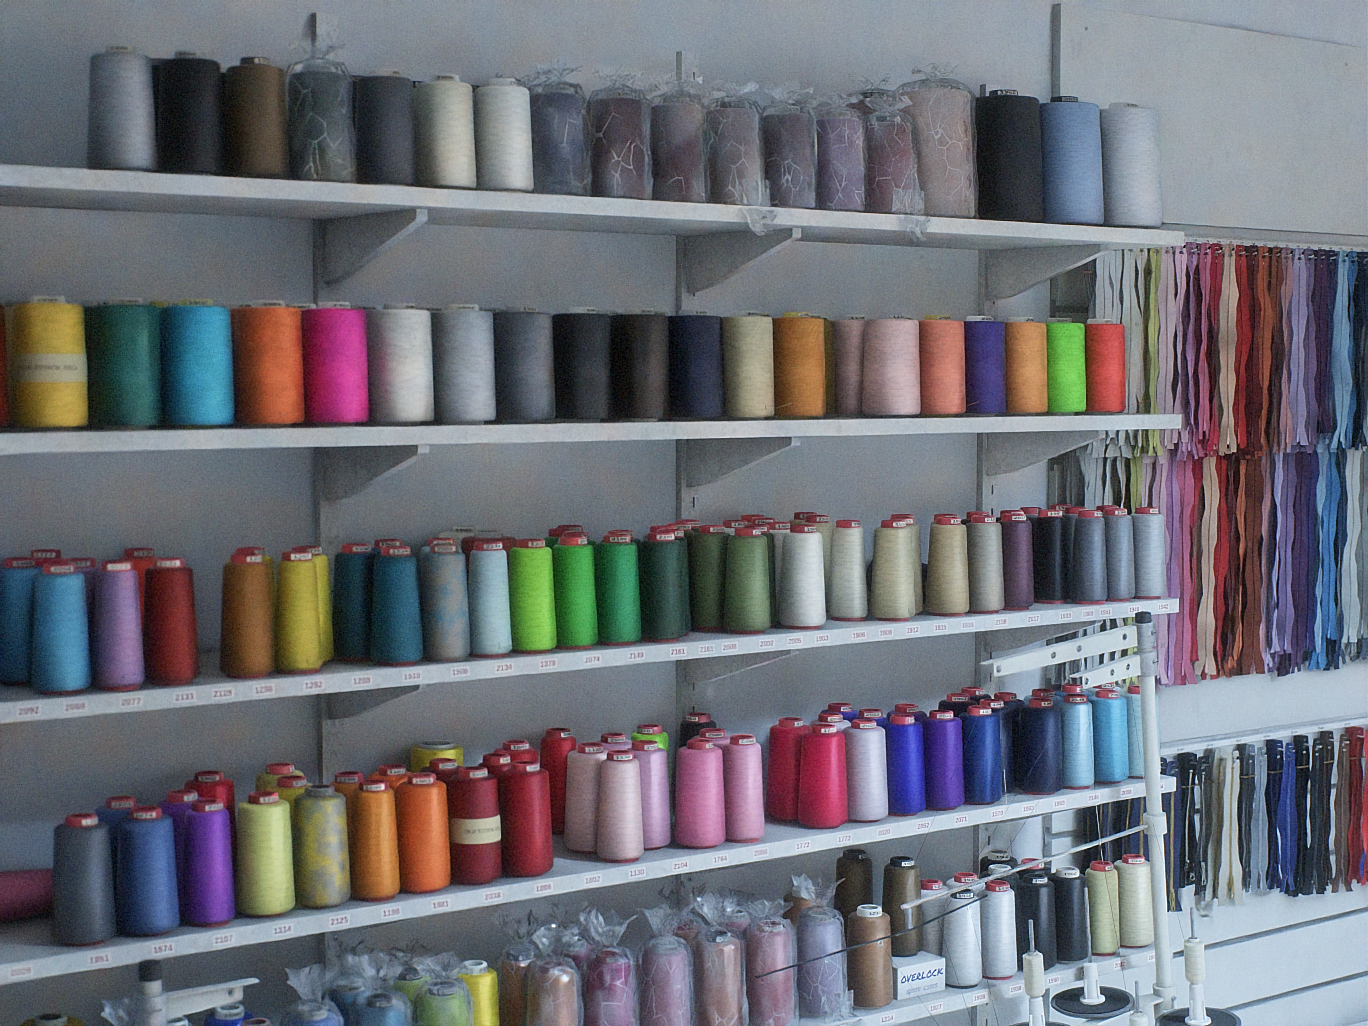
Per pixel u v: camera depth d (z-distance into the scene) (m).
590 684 2.631
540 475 2.574
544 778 2.315
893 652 2.916
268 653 2.119
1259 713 3.342
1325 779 3.415
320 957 2.435
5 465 2.197
